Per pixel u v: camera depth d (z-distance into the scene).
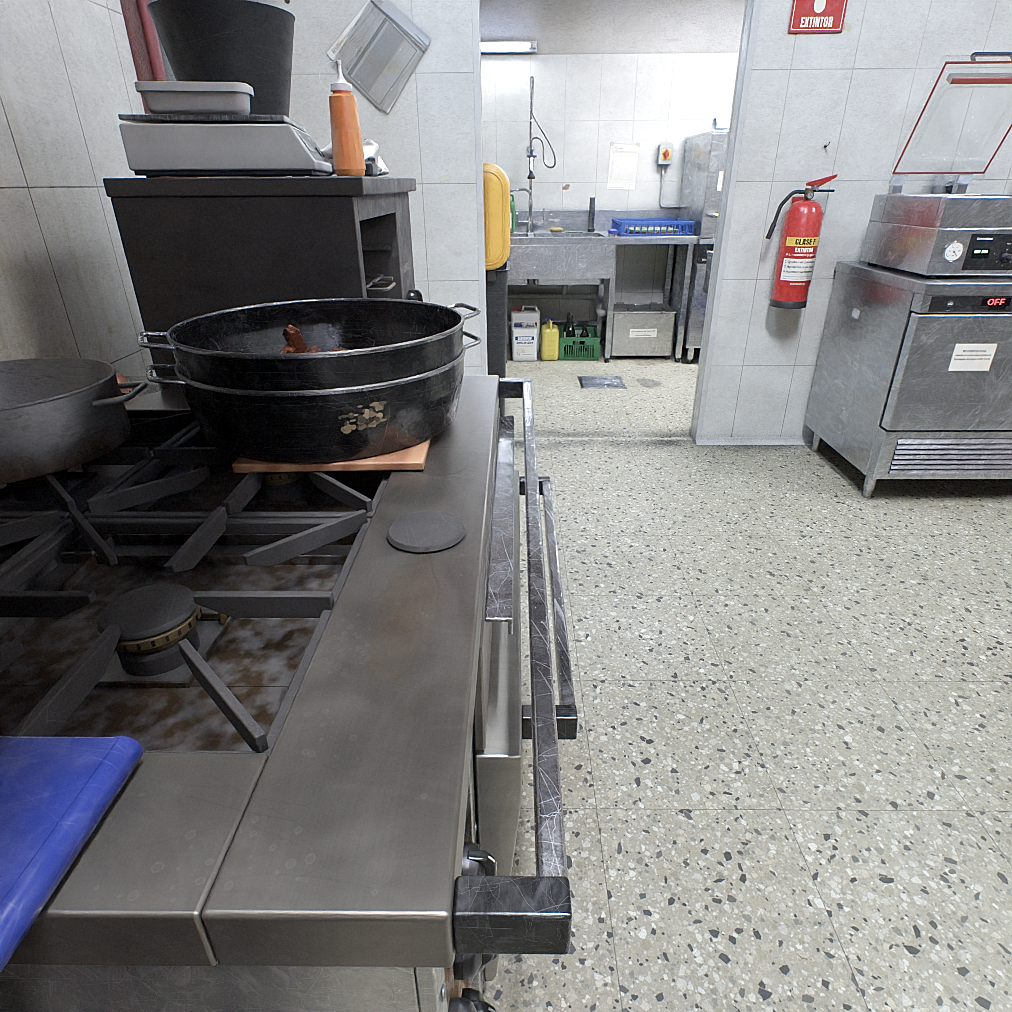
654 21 4.402
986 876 1.241
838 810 1.373
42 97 1.393
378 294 1.707
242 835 0.390
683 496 2.746
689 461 3.089
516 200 4.907
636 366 4.683
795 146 2.700
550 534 1.187
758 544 2.380
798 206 2.675
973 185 2.759
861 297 2.666
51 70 1.420
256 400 0.812
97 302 1.576
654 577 2.186
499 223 2.987
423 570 0.656
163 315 1.293
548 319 4.820
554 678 1.744
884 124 2.661
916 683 1.718
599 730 1.578
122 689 0.599
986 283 2.236
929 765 1.477
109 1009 0.397
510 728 0.741
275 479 0.932
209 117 1.179
